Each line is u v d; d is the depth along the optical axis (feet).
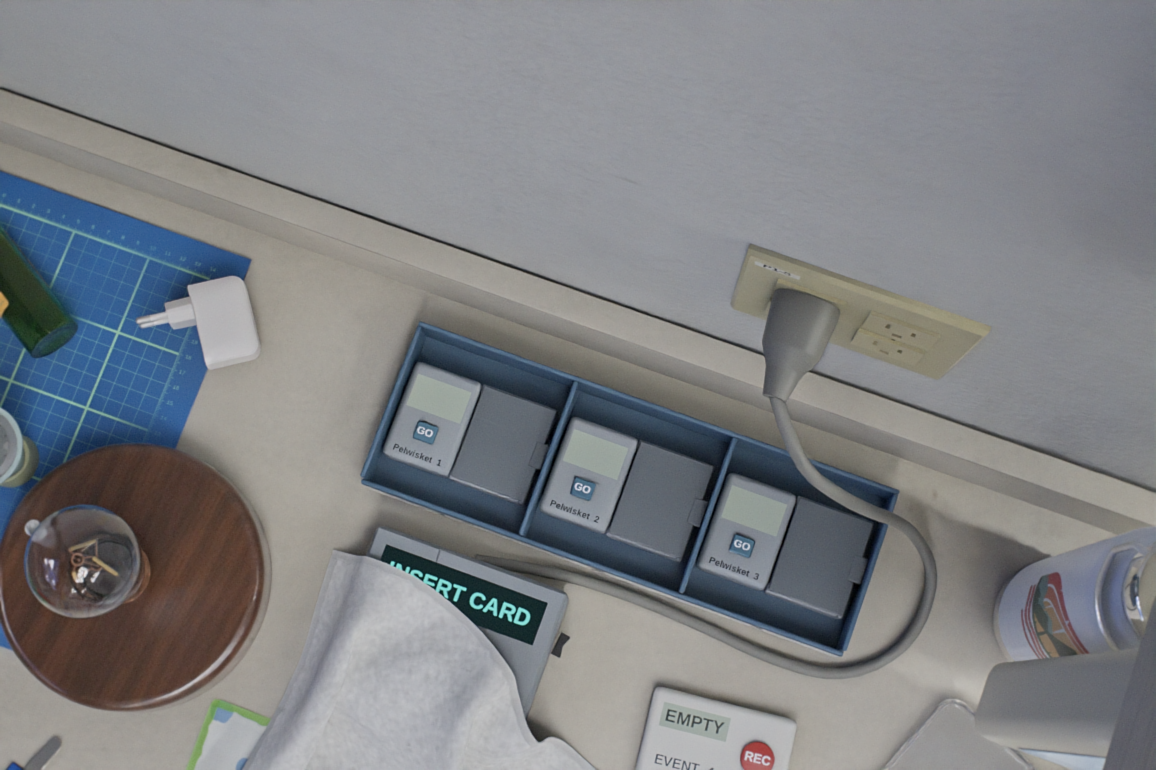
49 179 3.573
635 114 2.253
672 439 3.458
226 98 2.898
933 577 3.347
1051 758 2.833
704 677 3.387
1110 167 1.876
